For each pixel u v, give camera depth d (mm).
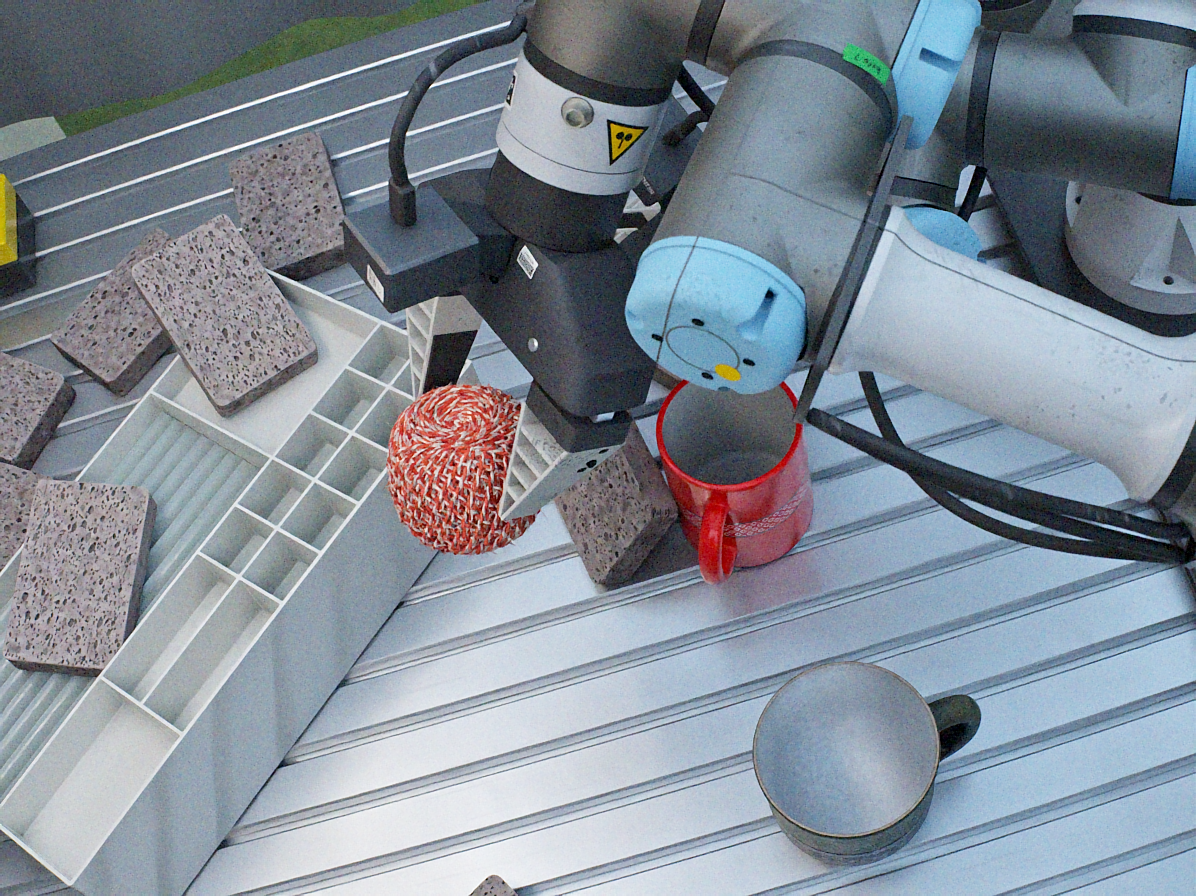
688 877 895
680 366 595
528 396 720
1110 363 563
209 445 1009
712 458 1014
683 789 920
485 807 934
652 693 952
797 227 567
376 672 1001
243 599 927
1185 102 700
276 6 1254
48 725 931
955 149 746
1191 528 585
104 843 846
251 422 1013
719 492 904
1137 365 563
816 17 606
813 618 959
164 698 901
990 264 1059
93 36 1210
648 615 977
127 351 1116
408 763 955
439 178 745
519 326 706
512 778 940
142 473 1008
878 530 979
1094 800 888
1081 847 865
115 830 849
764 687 955
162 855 898
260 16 1253
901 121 600
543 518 1021
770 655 952
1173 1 703
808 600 966
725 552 955
